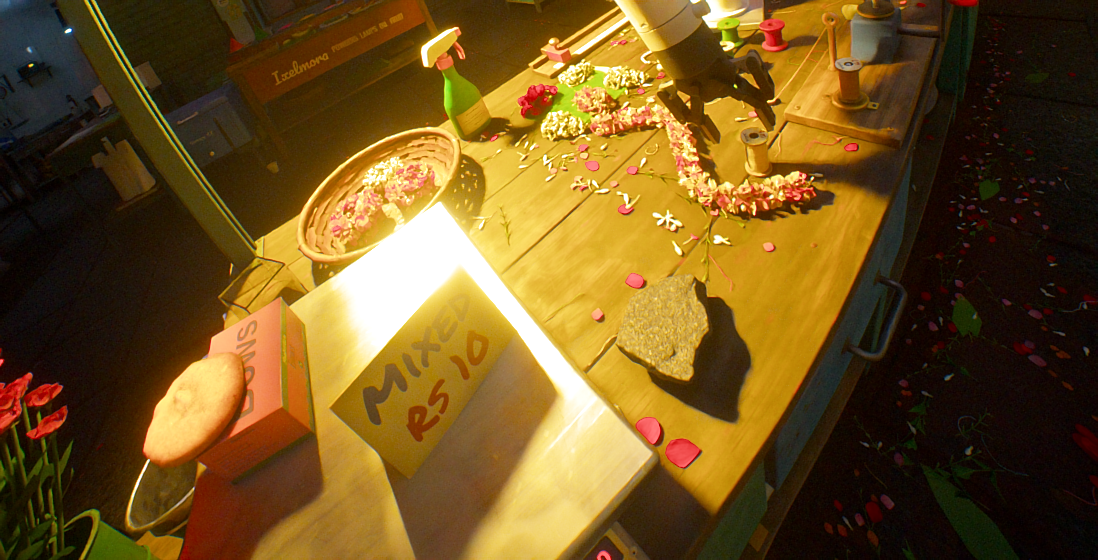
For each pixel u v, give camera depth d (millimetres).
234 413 218
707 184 483
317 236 608
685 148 564
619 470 178
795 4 849
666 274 402
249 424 211
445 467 201
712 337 326
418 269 369
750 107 601
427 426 217
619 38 1008
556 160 648
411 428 212
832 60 573
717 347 316
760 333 313
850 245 351
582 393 226
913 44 554
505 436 212
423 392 225
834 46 535
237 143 2476
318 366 291
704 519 203
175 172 561
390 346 225
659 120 622
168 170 555
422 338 239
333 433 234
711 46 438
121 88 516
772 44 715
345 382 272
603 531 158
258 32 2693
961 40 1037
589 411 214
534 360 256
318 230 624
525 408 226
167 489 436
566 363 247
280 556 165
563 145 679
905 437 528
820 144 483
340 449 222
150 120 540
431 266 368
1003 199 823
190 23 3373
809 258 358
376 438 198
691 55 434
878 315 580
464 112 781
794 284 341
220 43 3525
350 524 176
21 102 3792
